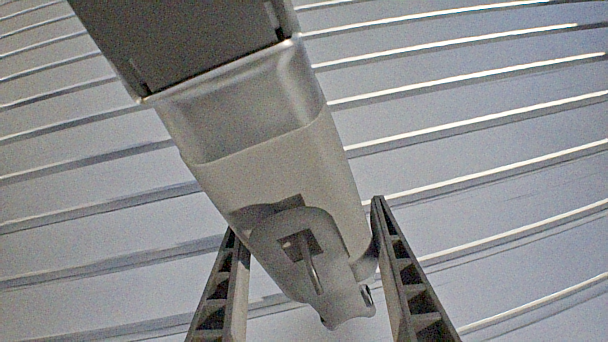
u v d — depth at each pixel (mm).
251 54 85
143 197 278
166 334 228
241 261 144
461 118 298
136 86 84
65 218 276
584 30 359
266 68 91
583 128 286
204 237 252
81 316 224
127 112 332
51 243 254
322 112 103
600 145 280
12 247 253
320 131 105
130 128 312
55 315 224
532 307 217
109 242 253
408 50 350
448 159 277
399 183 268
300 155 107
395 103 310
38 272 242
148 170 286
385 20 376
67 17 430
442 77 325
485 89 315
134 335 228
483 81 333
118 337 228
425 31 363
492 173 270
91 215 280
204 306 128
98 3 72
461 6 386
